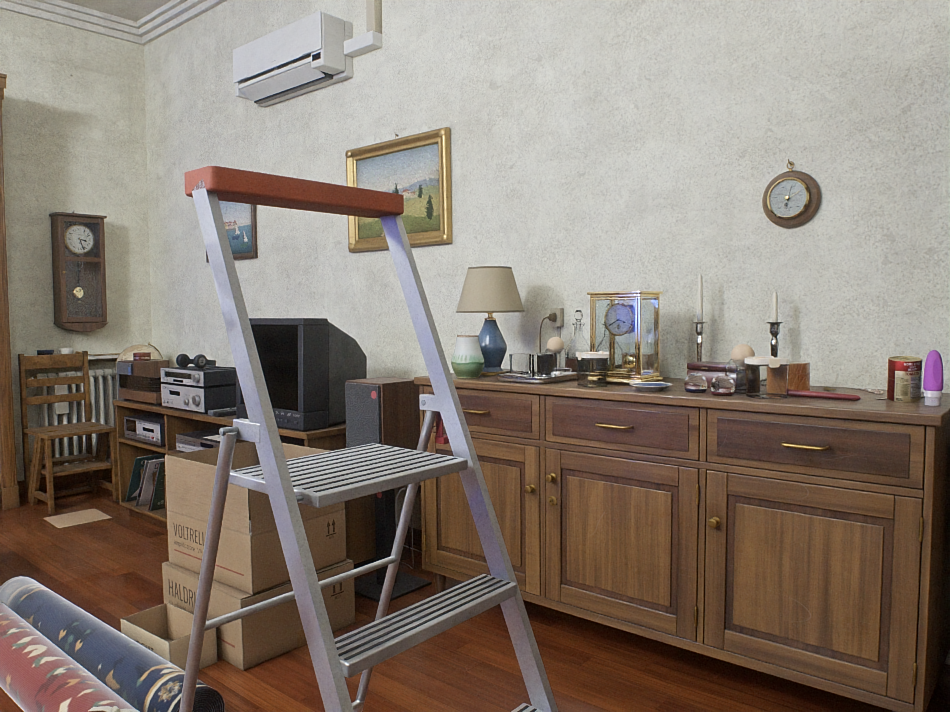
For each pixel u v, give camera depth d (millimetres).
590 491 2301
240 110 4370
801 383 2051
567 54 2861
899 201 2139
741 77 2424
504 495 2530
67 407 4651
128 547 3545
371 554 3200
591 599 2316
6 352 4219
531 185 3007
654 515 2160
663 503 2139
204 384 3458
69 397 4567
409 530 3576
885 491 1749
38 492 4265
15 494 4270
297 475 1200
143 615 2466
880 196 2171
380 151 3550
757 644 1972
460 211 3267
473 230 3223
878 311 2192
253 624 2330
